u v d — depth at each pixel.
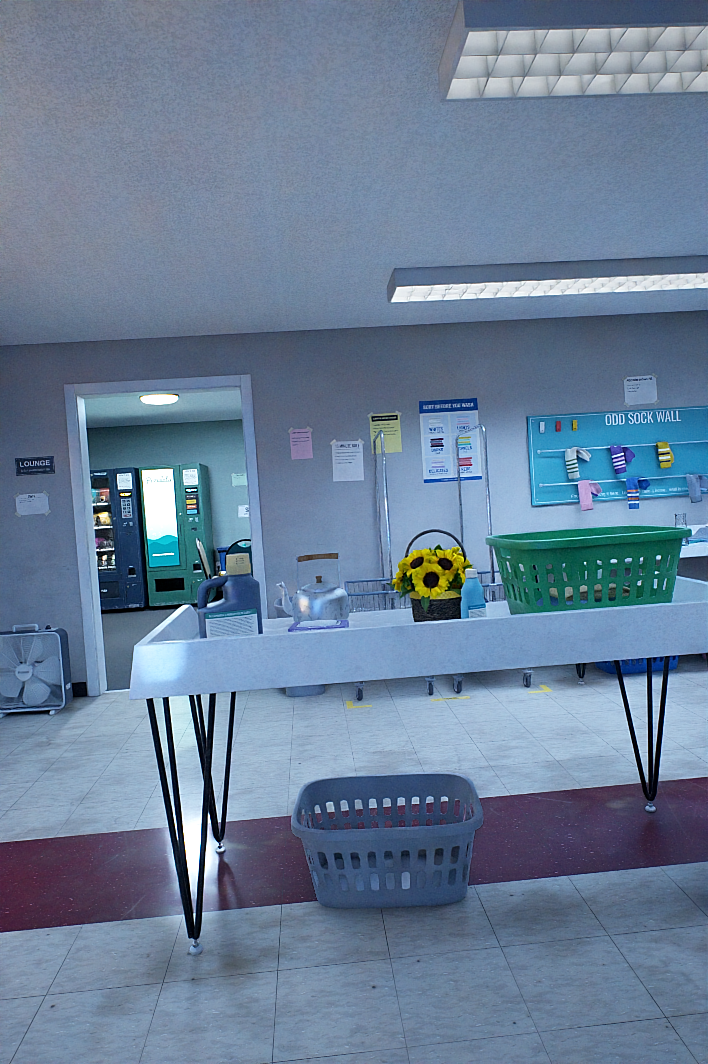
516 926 1.970
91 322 4.274
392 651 1.865
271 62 1.872
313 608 2.329
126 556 8.684
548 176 2.672
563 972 1.771
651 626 1.910
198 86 1.958
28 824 2.837
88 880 2.370
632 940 1.877
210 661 1.836
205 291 3.811
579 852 2.343
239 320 4.452
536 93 1.952
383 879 2.081
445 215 2.983
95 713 4.368
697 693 3.976
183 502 8.706
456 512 4.924
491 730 3.589
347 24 1.742
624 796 2.738
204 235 3.029
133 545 8.685
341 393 4.844
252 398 4.806
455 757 3.255
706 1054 1.491
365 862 2.071
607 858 2.294
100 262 3.270
